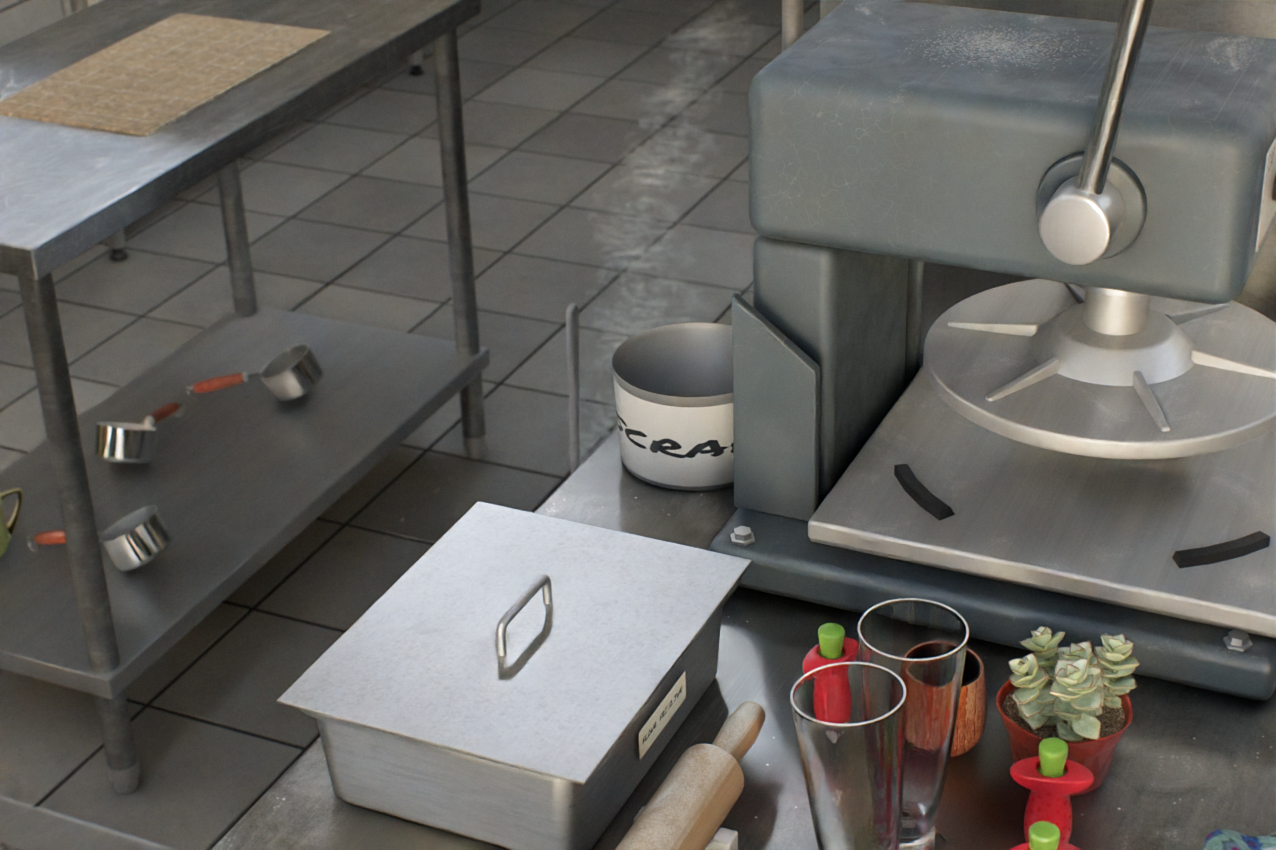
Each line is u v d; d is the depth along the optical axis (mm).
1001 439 1980
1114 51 1593
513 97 5834
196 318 4619
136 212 2857
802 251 1857
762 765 1687
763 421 1903
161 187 2899
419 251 4907
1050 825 1425
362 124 5681
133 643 3099
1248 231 1674
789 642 1840
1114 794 1641
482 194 5207
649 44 6211
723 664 1813
